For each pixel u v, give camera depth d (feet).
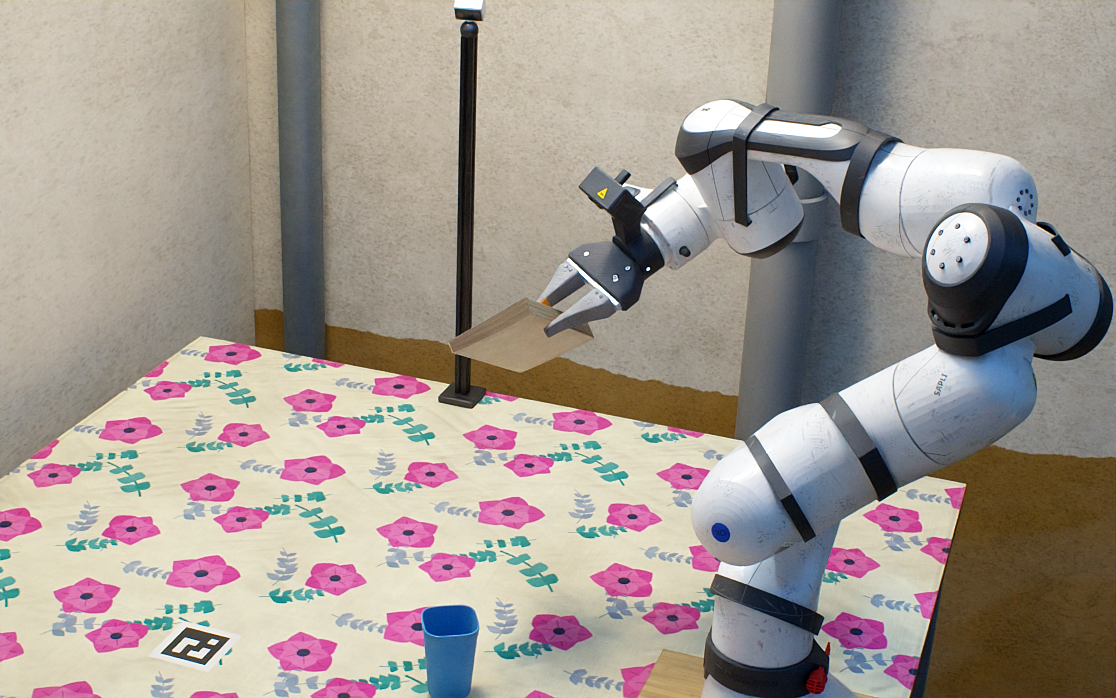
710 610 6.874
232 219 10.202
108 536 7.205
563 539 7.355
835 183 5.462
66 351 8.685
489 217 9.895
